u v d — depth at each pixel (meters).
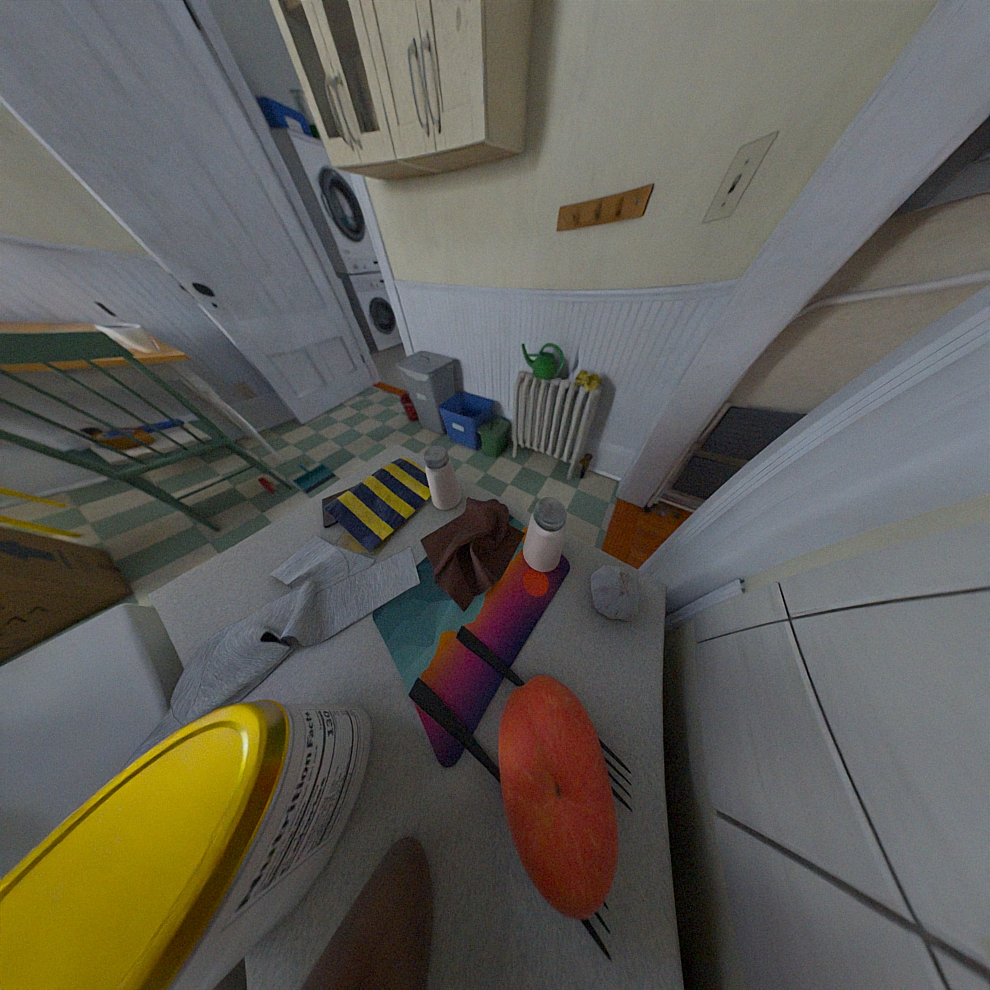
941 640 0.140
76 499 1.792
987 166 0.718
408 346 2.161
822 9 0.758
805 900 0.158
